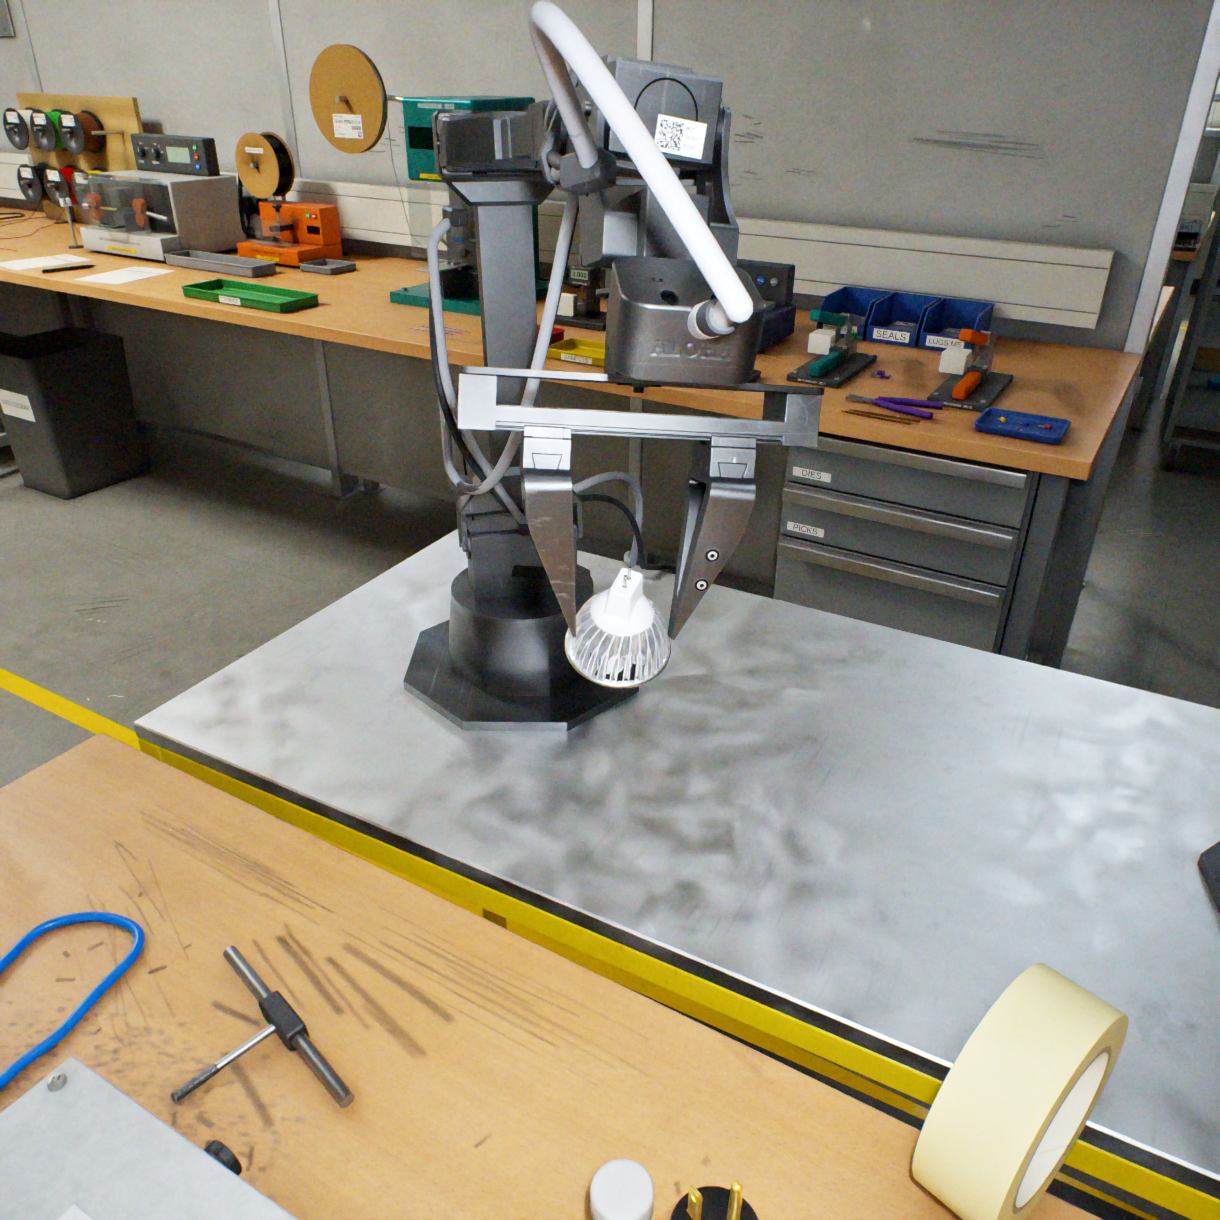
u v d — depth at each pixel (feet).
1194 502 11.717
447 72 8.542
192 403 12.192
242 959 1.848
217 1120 1.607
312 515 11.054
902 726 2.693
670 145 1.282
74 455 11.236
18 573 9.726
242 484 11.831
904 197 7.097
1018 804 2.413
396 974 1.868
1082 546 7.455
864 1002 1.896
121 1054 1.711
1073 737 2.658
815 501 5.685
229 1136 1.583
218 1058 1.707
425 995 1.827
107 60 10.534
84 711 7.690
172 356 12.015
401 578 3.424
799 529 5.908
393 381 10.343
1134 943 2.033
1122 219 6.480
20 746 7.293
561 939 2.174
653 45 7.557
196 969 1.873
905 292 7.196
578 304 7.145
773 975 1.950
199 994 1.823
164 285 8.289
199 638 8.681
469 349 6.574
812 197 7.421
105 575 9.712
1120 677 8.315
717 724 2.690
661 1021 1.784
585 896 2.128
